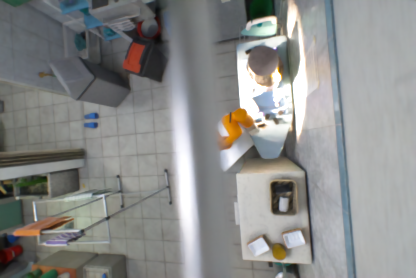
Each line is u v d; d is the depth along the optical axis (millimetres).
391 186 415
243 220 1292
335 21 628
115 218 2807
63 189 2719
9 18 2153
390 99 396
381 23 405
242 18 1926
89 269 2582
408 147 358
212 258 88
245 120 995
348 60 561
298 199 1208
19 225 3181
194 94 89
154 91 2634
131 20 1988
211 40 95
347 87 581
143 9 1896
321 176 898
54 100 3064
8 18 2144
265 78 1190
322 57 753
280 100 1444
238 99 2361
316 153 952
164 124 2602
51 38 2593
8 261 3312
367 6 449
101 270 2536
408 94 348
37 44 2420
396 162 394
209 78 92
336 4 610
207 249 88
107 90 2397
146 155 2673
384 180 438
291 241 1197
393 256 428
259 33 1462
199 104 89
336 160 696
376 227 486
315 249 1132
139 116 2694
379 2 406
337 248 758
